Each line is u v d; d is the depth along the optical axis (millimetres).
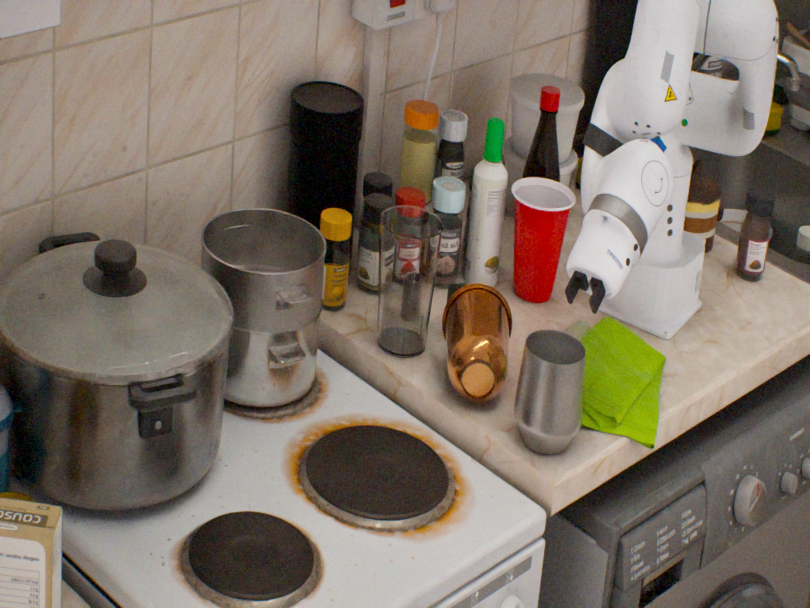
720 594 2459
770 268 2628
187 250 2326
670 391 2281
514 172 2636
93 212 2181
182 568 1885
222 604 1841
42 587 1689
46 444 1906
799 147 3079
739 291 2550
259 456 2086
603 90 2098
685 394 2280
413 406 2222
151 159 2230
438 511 2029
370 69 2478
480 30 2669
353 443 2114
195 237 2330
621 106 2069
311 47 2395
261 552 1913
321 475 2048
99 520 1941
